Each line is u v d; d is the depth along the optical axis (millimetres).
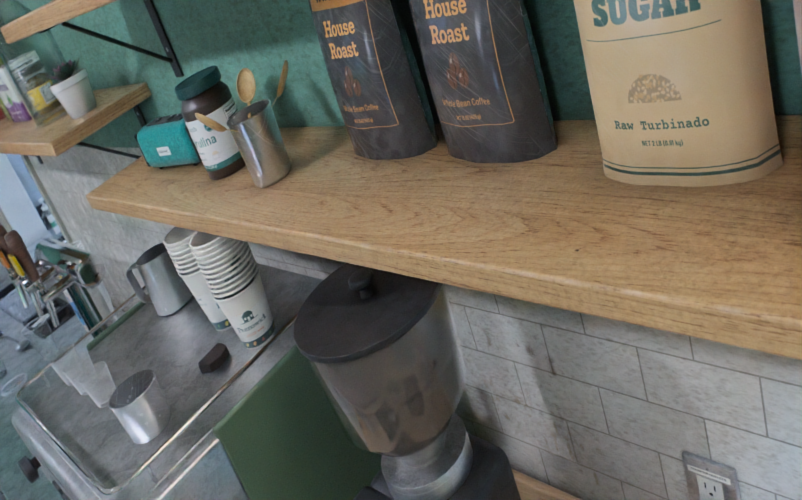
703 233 541
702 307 483
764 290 469
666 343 855
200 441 997
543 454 1157
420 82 878
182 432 978
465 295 1099
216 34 1254
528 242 630
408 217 764
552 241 615
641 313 524
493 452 930
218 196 1081
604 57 591
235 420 1010
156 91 1550
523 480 1207
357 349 766
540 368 1053
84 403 1221
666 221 572
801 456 794
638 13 555
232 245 1066
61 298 3151
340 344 787
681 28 537
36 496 1942
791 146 585
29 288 1947
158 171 1345
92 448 1094
